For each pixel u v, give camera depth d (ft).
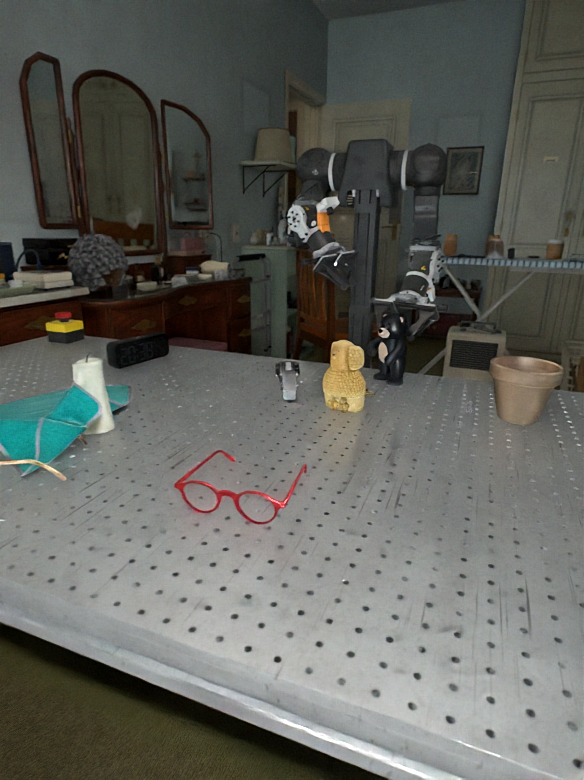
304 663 1.192
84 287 5.363
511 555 1.599
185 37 8.427
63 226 6.156
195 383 3.307
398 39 13.732
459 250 14.743
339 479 2.068
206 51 9.031
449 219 14.596
